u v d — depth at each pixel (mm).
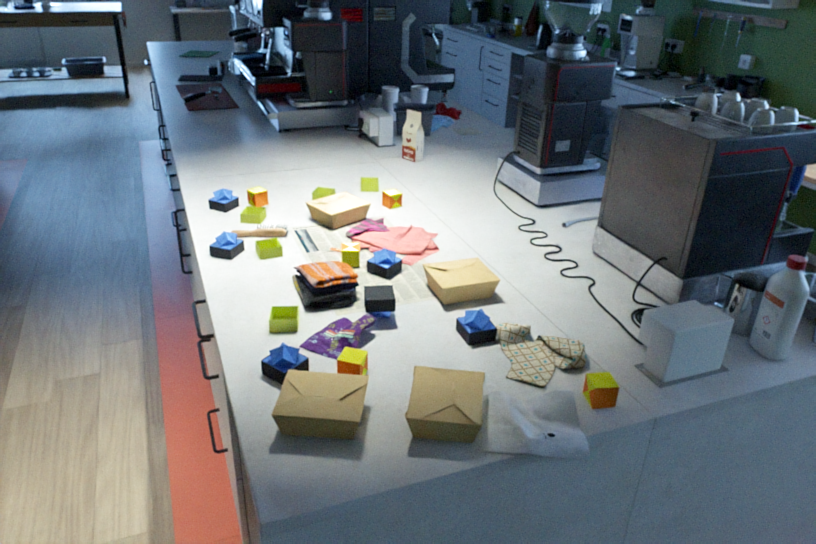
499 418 1340
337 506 1150
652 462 1451
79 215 4494
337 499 1158
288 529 1131
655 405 1420
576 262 2020
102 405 2733
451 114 3565
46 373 2914
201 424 2647
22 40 8534
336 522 1168
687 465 1509
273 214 2303
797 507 1807
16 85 7962
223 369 1491
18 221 4373
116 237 4198
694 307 1541
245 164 2780
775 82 4233
